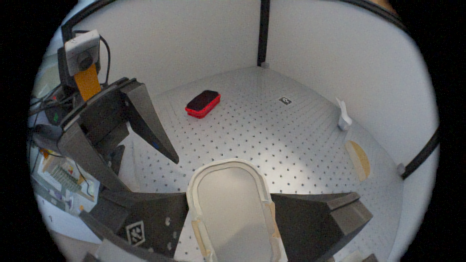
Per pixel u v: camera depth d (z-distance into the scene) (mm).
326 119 394
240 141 327
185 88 537
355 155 255
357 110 376
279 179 256
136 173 254
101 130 88
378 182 204
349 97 389
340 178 241
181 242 168
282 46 554
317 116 403
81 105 57
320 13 267
